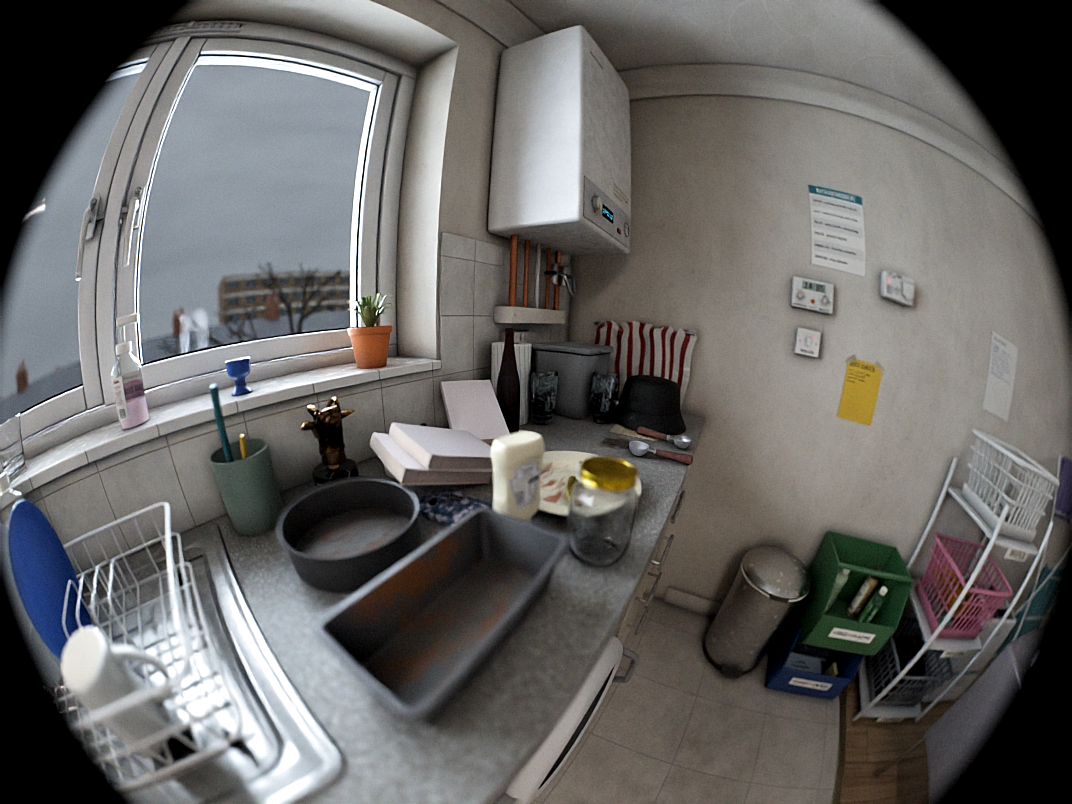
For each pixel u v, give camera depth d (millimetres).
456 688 209
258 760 112
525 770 339
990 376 355
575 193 655
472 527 386
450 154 633
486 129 688
